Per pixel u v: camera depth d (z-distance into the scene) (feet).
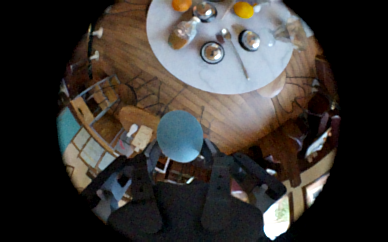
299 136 2.635
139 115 1.617
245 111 3.963
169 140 0.248
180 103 4.208
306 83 1.958
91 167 2.443
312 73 1.429
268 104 3.440
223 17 0.463
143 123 1.780
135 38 2.093
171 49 0.784
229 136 5.374
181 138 0.251
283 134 3.672
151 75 3.346
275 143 3.935
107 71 3.075
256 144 5.704
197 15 0.445
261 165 6.439
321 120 1.460
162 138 0.256
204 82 1.028
